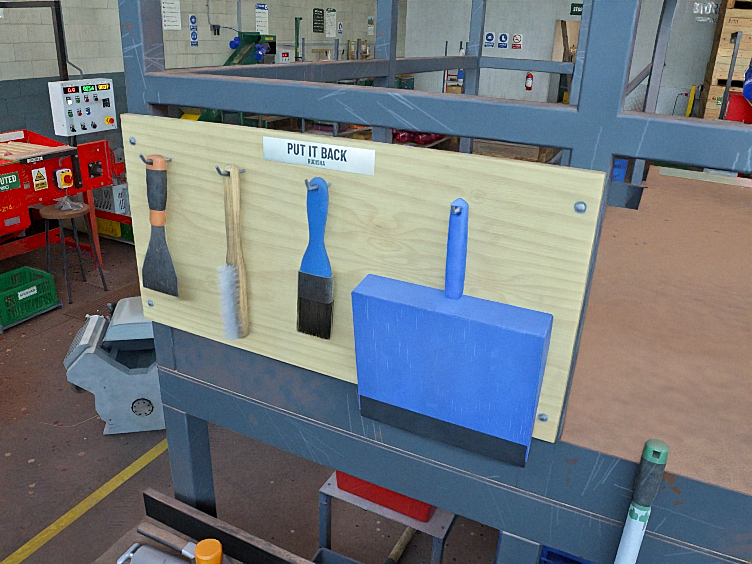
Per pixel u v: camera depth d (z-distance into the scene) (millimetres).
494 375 720
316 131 7747
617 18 590
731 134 579
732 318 1396
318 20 11862
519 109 664
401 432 898
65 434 2745
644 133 615
